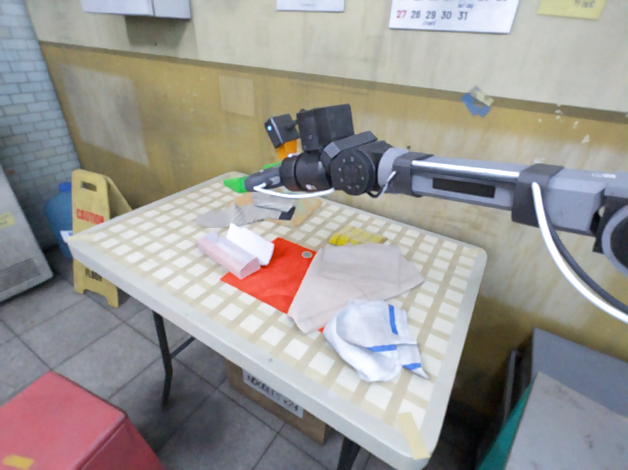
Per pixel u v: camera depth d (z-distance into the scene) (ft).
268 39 3.121
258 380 3.668
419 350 1.873
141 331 4.814
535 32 2.100
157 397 3.978
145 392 4.025
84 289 5.365
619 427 1.511
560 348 2.652
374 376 1.661
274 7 2.954
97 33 4.437
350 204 3.431
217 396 4.026
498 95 2.347
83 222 4.979
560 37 2.048
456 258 2.678
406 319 2.047
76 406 2.467
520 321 2.986
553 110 2.219
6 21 4.956
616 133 2.100
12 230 4.938
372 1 2.517
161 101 4.334
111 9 3.370
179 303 2.098
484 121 2.462
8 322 4.836
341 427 1.576
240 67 3.431
